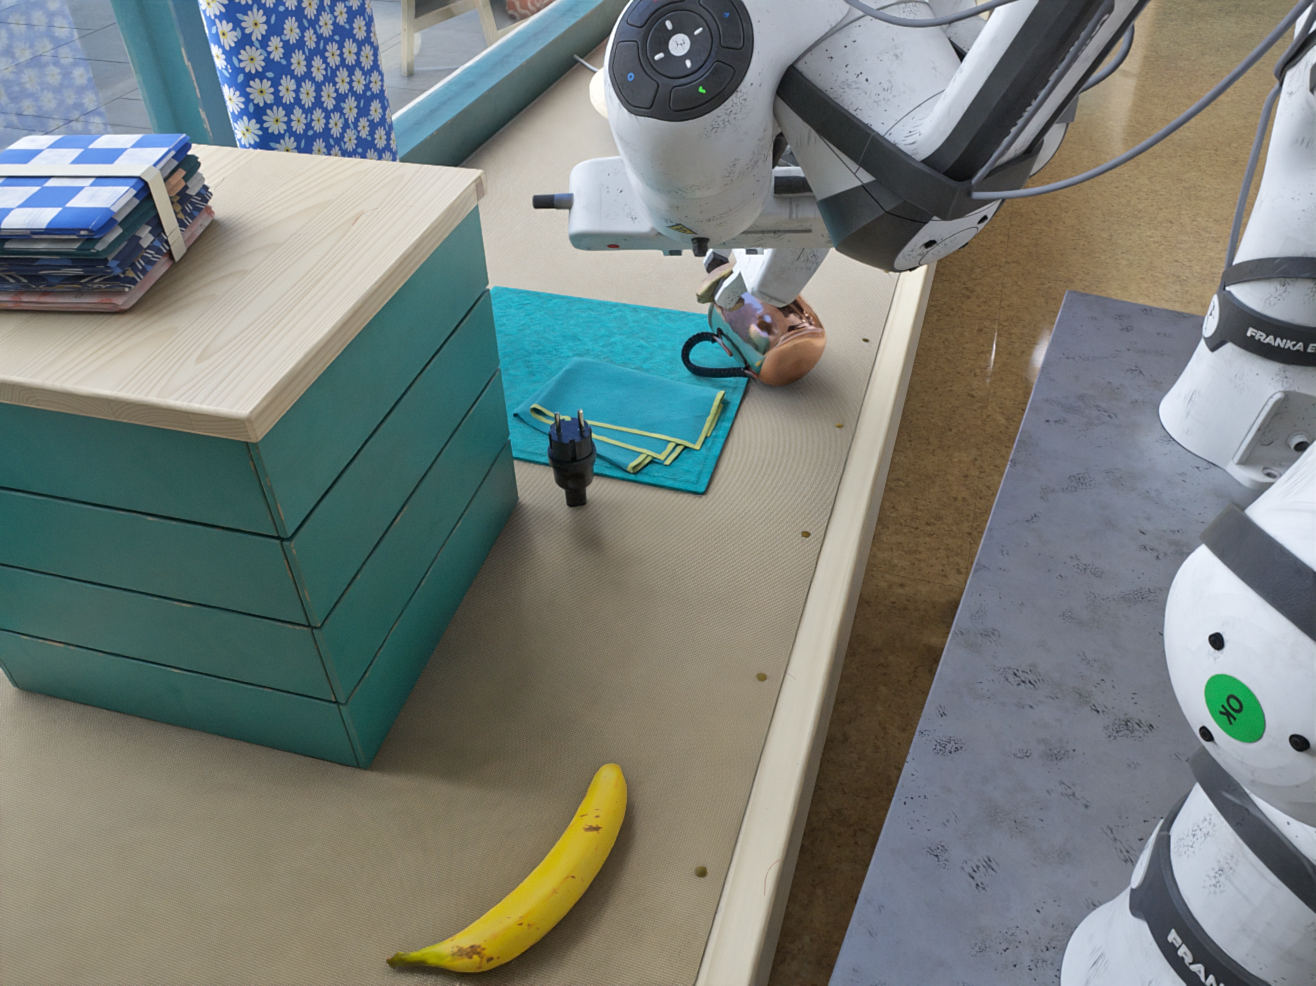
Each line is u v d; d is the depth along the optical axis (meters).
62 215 0.535
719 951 0.591
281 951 0.592
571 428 0.847
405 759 0.693
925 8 0.513
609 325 1.115
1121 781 0.658
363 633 0.649
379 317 0.607
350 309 0.564
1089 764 0.668
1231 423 0.881
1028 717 0.698
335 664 0.619
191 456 0.526
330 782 0.680
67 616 0.659
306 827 0.654
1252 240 0.826
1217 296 0.877
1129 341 1.062
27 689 0.739
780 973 1.076
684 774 0.681
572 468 0.846
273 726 0.680
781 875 0.870
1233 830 0.401
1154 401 0.979
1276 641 0.278
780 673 0.745
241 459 0.517
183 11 0.932
